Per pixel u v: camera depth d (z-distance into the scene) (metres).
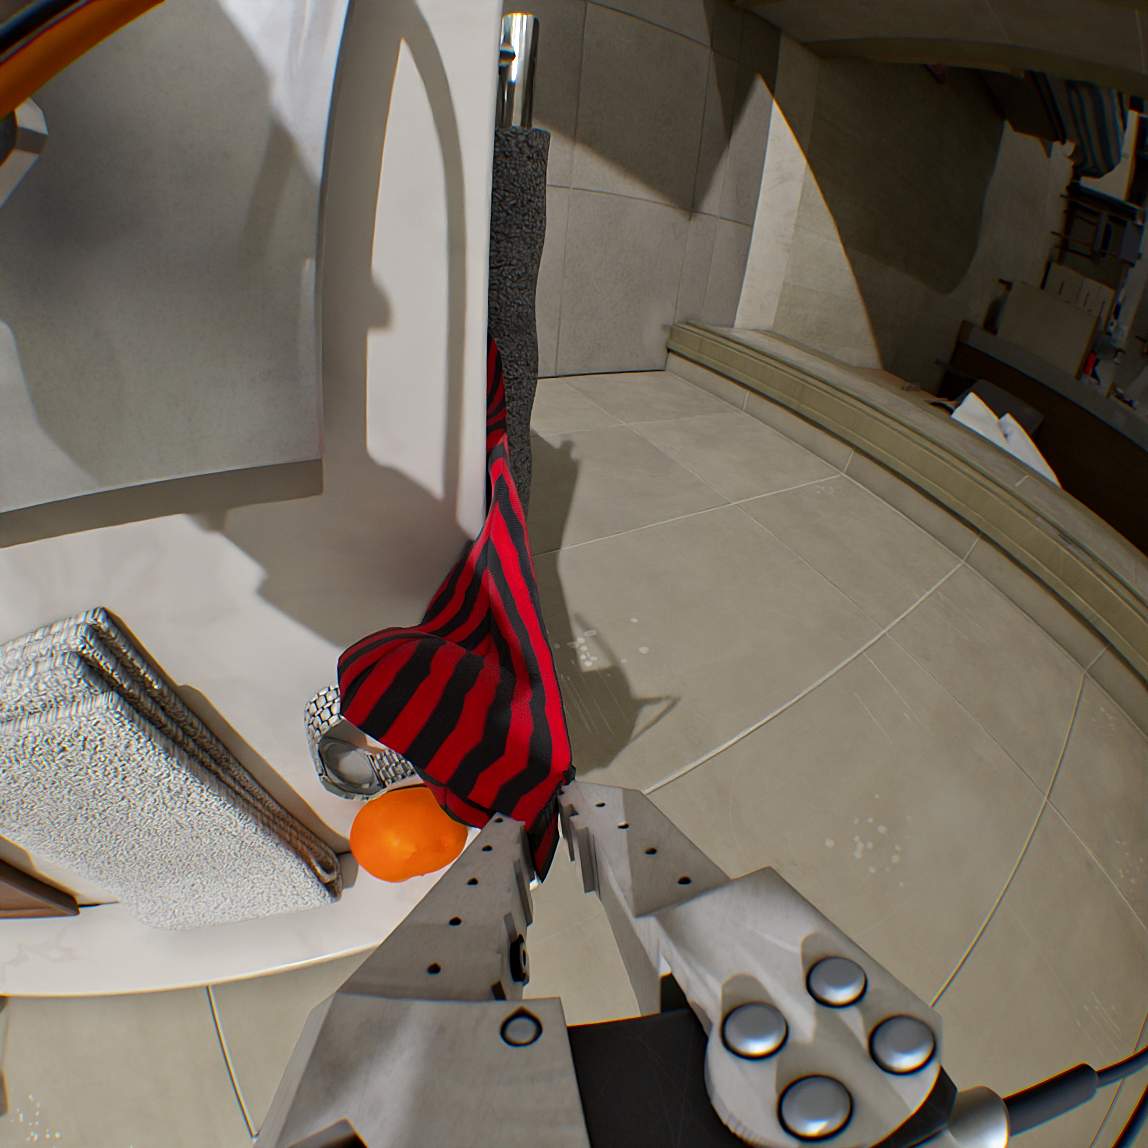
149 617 0.111
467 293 0.105
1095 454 1.387
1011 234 1.634
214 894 0.182
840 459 0.819
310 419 0.092
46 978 0.121
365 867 0.206
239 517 0.111
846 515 0.696
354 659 0.103
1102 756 0.307
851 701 0.407
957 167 1.139
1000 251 1.678
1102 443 1.333
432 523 0.144
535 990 0.219
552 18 0.529
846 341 1.505
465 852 0.076
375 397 0.111
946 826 0.290
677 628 0.478
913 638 0.479
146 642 0.115
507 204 0.172
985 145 1.101
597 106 0.692
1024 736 0.352
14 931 0.133
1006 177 1.296
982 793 0.308
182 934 0.191
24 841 0.102
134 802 0.122
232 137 0.050
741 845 0.301
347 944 0.217
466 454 0.134
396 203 0.083
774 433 0.941
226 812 0.148
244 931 0.207
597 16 0.545
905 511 0.713
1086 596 0.412
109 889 0.149
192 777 0.128
